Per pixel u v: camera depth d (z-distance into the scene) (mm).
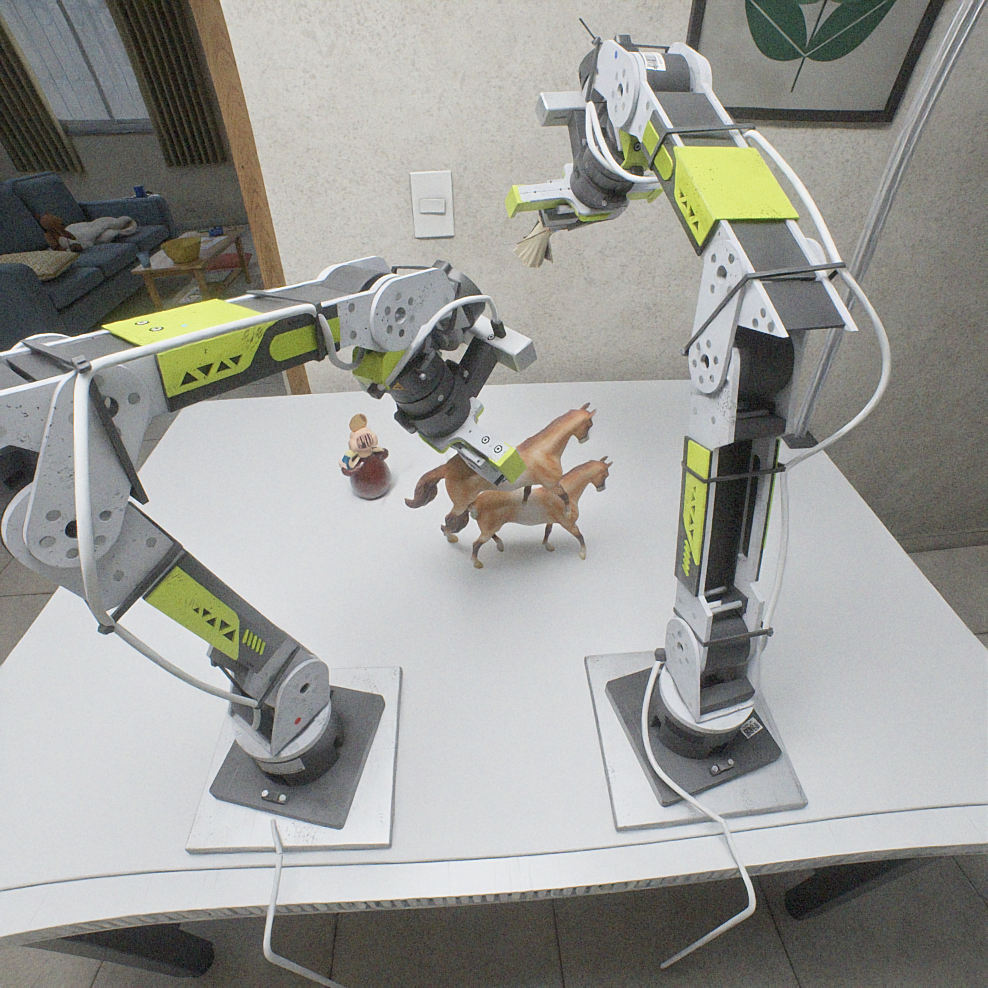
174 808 502
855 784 516
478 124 879
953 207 1031
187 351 266
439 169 921
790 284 321
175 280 4097
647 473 918
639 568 756
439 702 602
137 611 692
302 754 468
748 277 314
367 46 791
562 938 987
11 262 2760
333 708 516
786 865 487
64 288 2820
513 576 747
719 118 387
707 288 358
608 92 434
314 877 462
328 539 802
